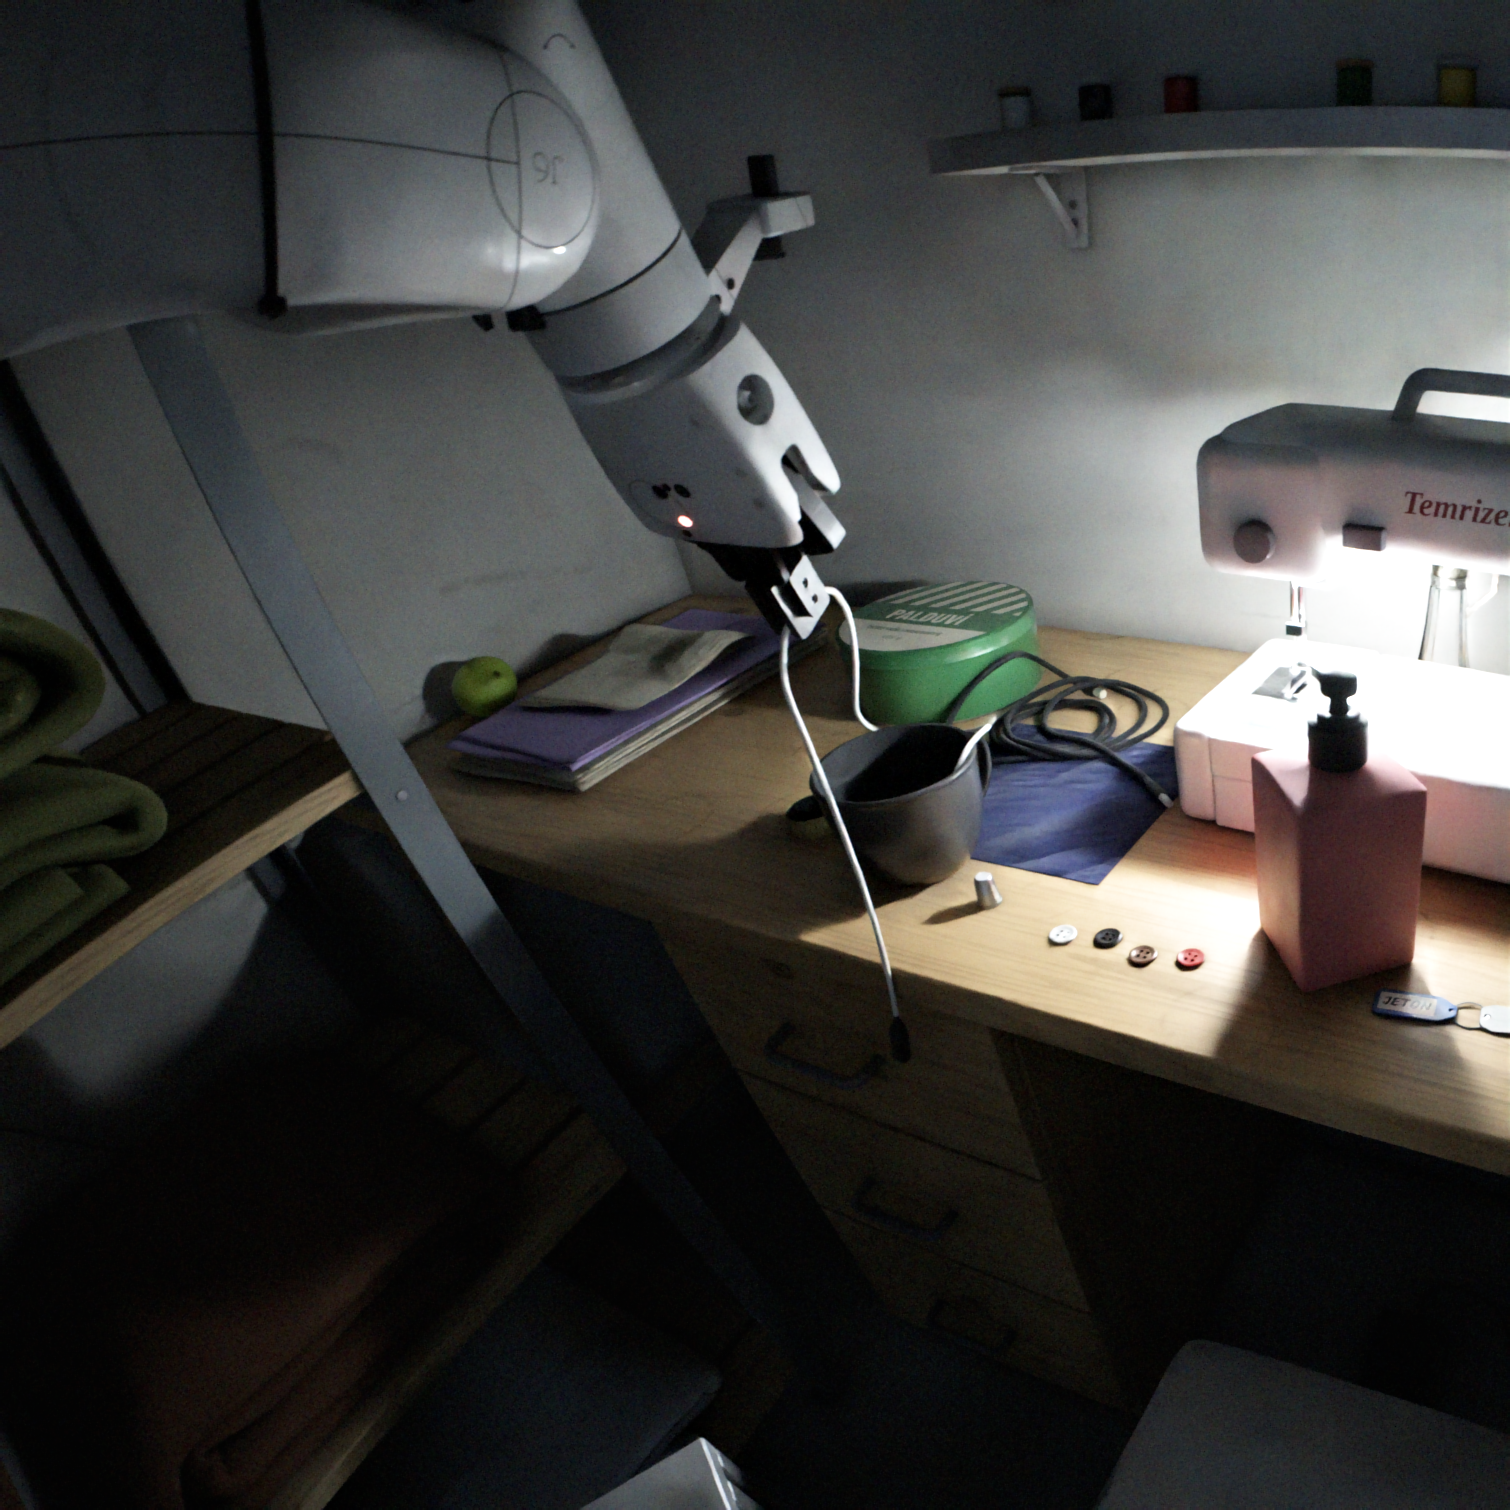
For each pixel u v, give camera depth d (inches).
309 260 5.69
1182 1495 23.67
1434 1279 50.85
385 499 29.42
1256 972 23.33
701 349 12.46
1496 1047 21.66
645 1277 43.45
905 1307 43.67
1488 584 32.79
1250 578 35.56
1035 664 34.55
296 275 5.69
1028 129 23.53
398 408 28.59
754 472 14.12
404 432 29.17
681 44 26.21
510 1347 36.94
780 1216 52.08
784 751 31.54
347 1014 33.35
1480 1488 23.81
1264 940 24.22
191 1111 25.87
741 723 33.27
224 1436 18.94
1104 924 24.57
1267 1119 51.34
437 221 6.58
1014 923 24.54
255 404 23.63
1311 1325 48.70
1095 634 38.89
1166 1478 23.94
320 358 25.13
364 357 26.62
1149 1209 38.41
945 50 25.05
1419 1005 22.44
